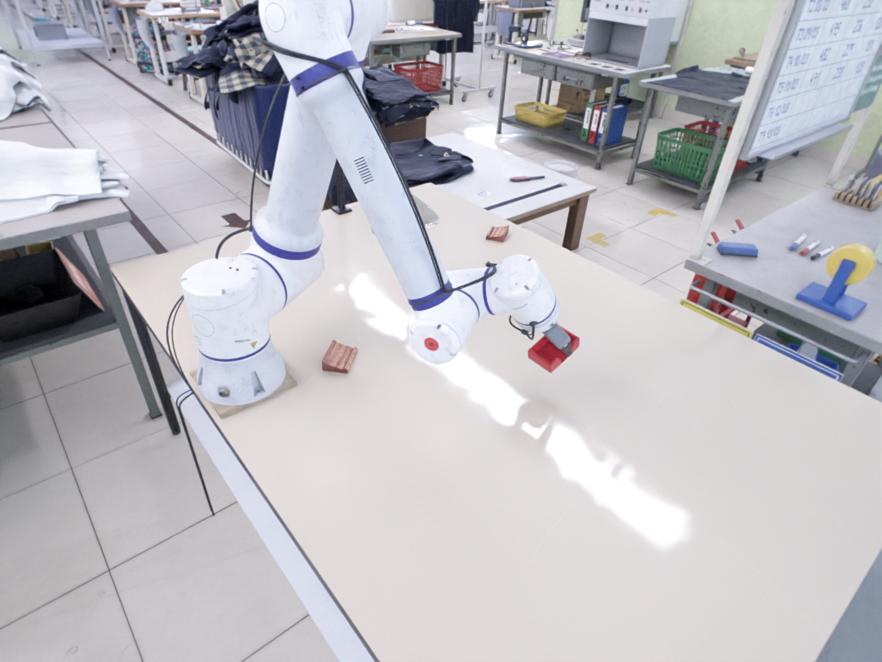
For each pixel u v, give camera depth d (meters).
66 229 1.644
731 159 1.592
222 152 4.805
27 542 1.752
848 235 1.993
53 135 2.294
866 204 2.193
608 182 4.588
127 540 1.772
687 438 1.230
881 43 1.894
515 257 1.070
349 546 0.981
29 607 1.588
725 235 3.834
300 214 1.177
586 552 0.990
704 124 4.721
